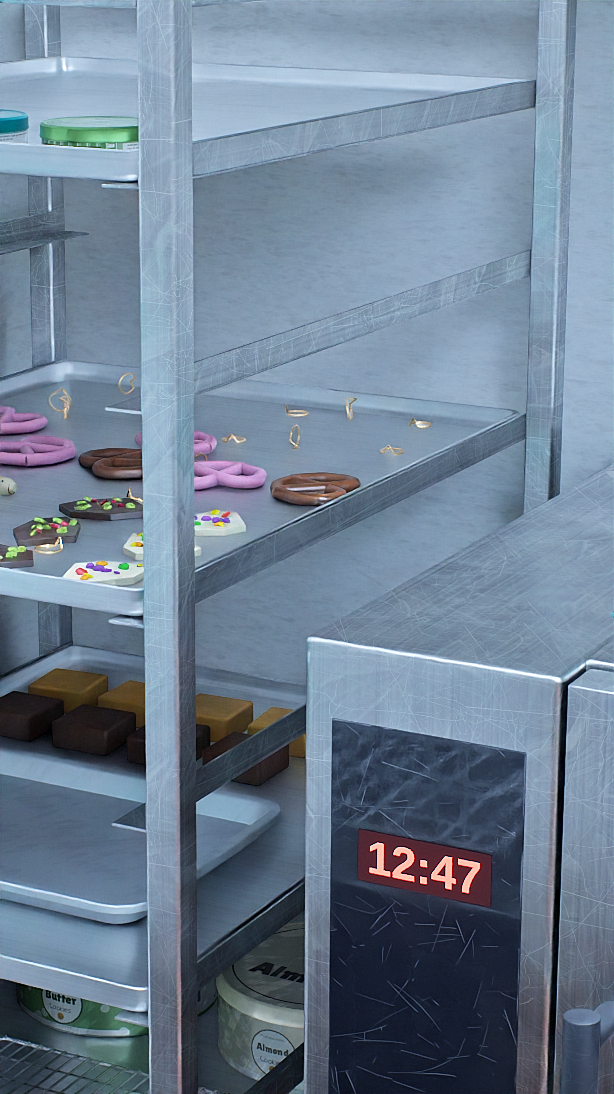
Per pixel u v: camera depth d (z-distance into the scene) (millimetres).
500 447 2046
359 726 1526
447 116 1870
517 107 1986
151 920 1615
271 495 1876
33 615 2481
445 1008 1545
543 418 2077
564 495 1875
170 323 1502
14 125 1634
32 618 2480
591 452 2167
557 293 2047
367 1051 1580
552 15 1990
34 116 1861
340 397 2174
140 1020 1648
